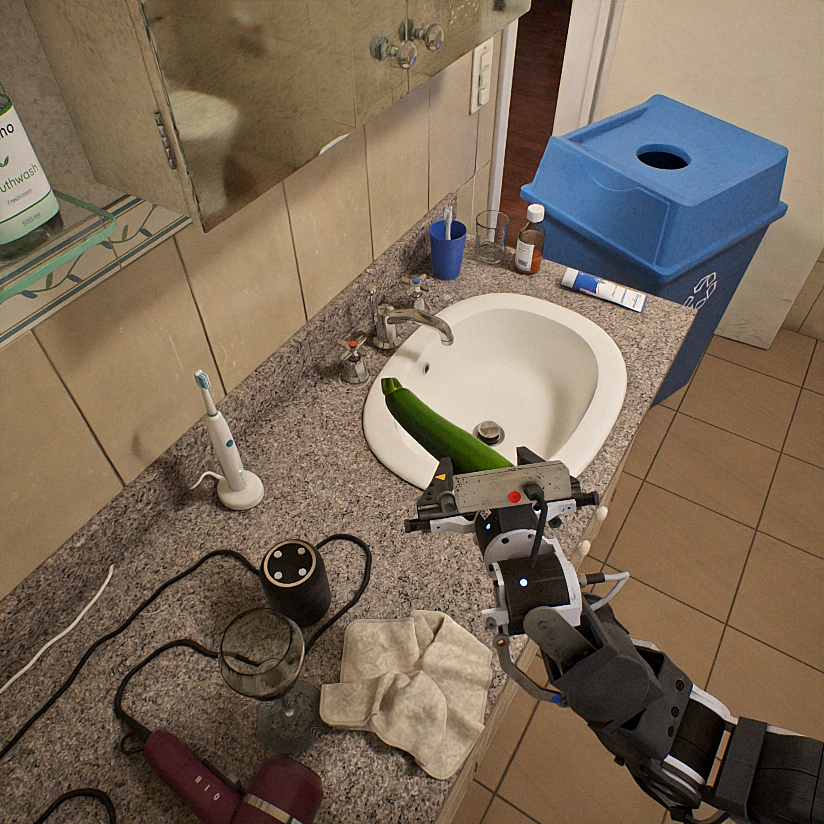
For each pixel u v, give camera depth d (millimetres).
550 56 4244
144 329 819
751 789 503
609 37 1989
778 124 1889
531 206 1260
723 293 1916
